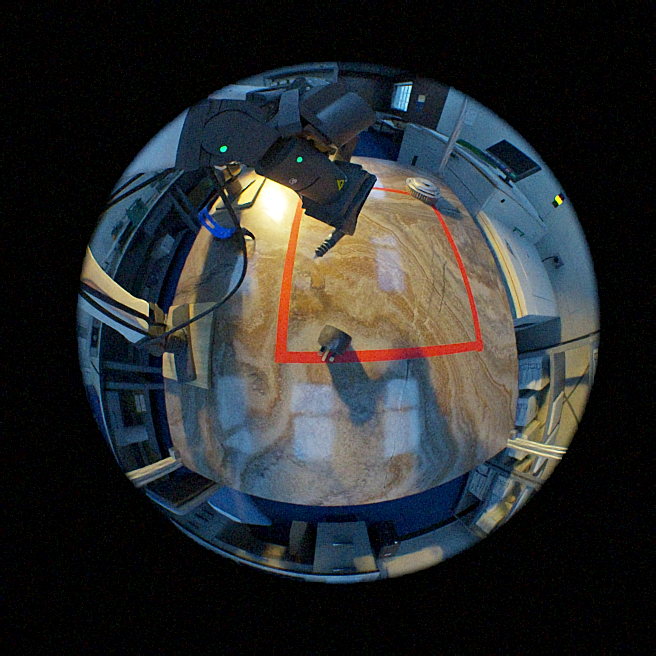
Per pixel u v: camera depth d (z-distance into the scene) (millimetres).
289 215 399
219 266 354
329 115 59
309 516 740
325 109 53
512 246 465
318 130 74
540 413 473
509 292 470
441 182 517
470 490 638
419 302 340
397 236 386
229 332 312
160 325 155
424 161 843
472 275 369
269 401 281
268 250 365
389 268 358
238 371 292
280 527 651
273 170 94
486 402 280
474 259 387
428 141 654
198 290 336
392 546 360
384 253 369
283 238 375
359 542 395
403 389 293
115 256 415
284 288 339
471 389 290
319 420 276
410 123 736
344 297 337
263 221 394
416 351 312
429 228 405
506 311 346
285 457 251
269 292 337
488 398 282
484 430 259
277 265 354
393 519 717
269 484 226
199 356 280
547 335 570
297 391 288
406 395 290
